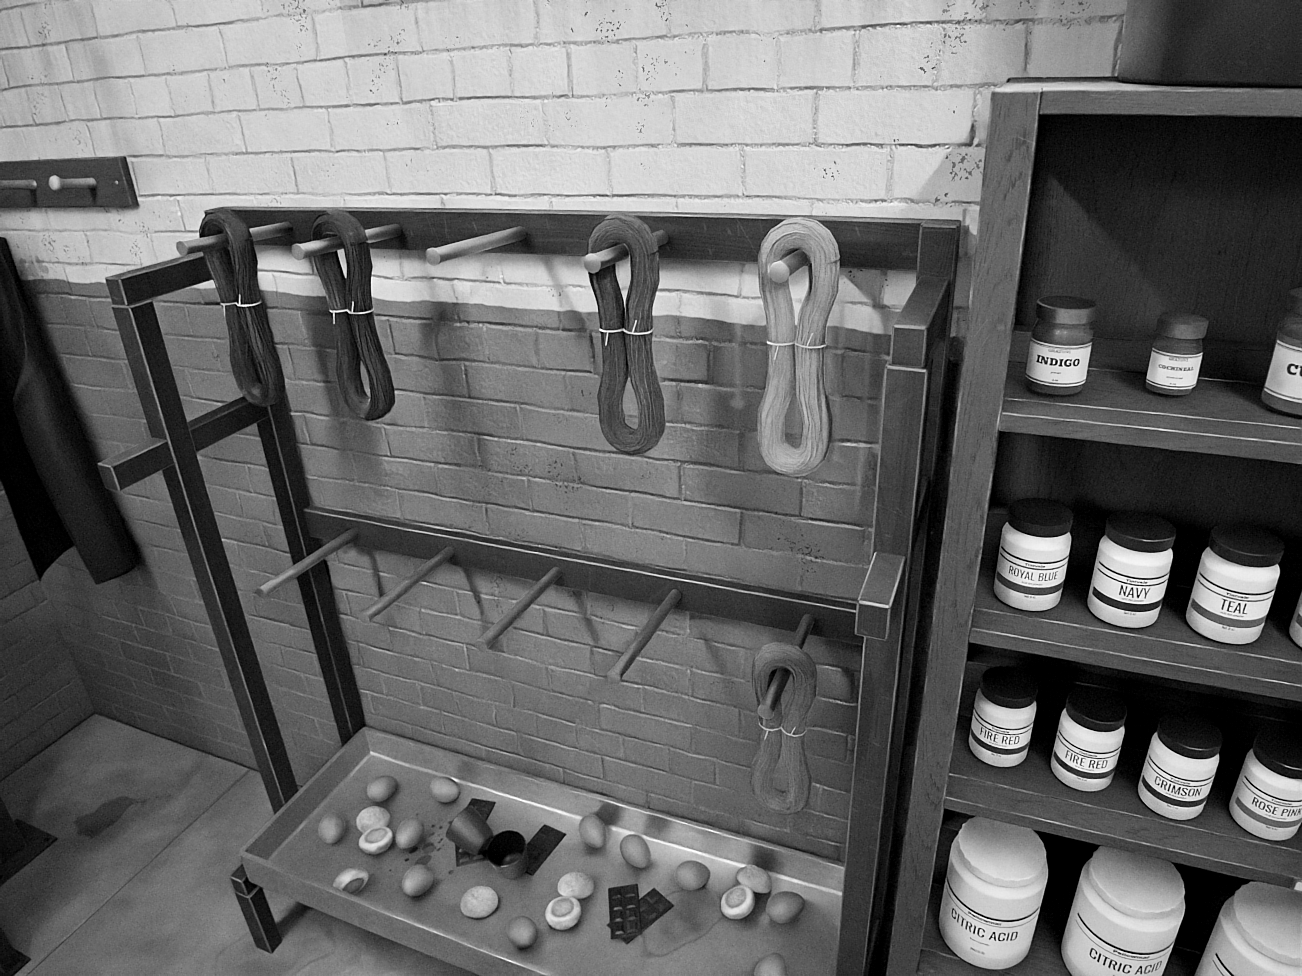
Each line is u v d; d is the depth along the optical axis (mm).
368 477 1863
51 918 2122
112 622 2543
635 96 1302
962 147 1163
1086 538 1238
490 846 1870
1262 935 1157
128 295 1487
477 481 1749
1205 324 916
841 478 1441
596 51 1295
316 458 1900
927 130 1171
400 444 1786
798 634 1487
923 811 1212
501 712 2024
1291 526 1191
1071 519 1044
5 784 2549
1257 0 734
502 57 1354
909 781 1654
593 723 1920
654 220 1343
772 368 1194
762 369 1412
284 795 2001
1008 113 815
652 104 1298
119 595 2463
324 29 1450
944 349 1233
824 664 1614
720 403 1468
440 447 1748
